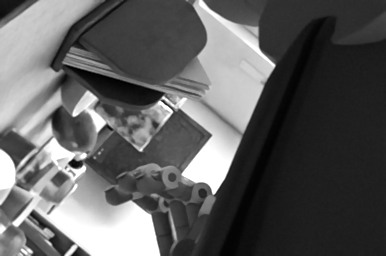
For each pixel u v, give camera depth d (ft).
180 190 2.580
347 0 0.183
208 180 13.479
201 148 12.870
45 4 1.702
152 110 3.536
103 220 12.042
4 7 1.556
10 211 2.679
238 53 13.279
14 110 2.202
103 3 2.191
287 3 0.214
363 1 0.176
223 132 14.298
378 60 0.165
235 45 13.201
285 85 0.171
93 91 2.173
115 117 3.538
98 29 2.134
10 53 1.741
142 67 2.128
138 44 2.182
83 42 2.086
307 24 0.185
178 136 12.813
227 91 13.972
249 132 0.175
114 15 2.209
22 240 2.192
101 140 12.902
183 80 2.256
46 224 10.592
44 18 1.778
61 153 3.736
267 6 0.225
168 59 2.209
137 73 2.102
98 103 3.546
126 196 2.687
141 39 2.203
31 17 1.680
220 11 0.413
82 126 2.759
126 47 2.147
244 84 13.655
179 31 2.320
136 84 2.268
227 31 13.099
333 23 0.180
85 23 2.092
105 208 12.183
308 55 0.176
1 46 1.641
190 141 12.866
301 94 0.167
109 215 12.144
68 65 2.172
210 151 13.884
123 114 3.520
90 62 2.141
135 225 12.261
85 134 2.766
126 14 2.241
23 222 5.064
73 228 11.719
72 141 2.762
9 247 2.157
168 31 2.292
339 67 0.169
